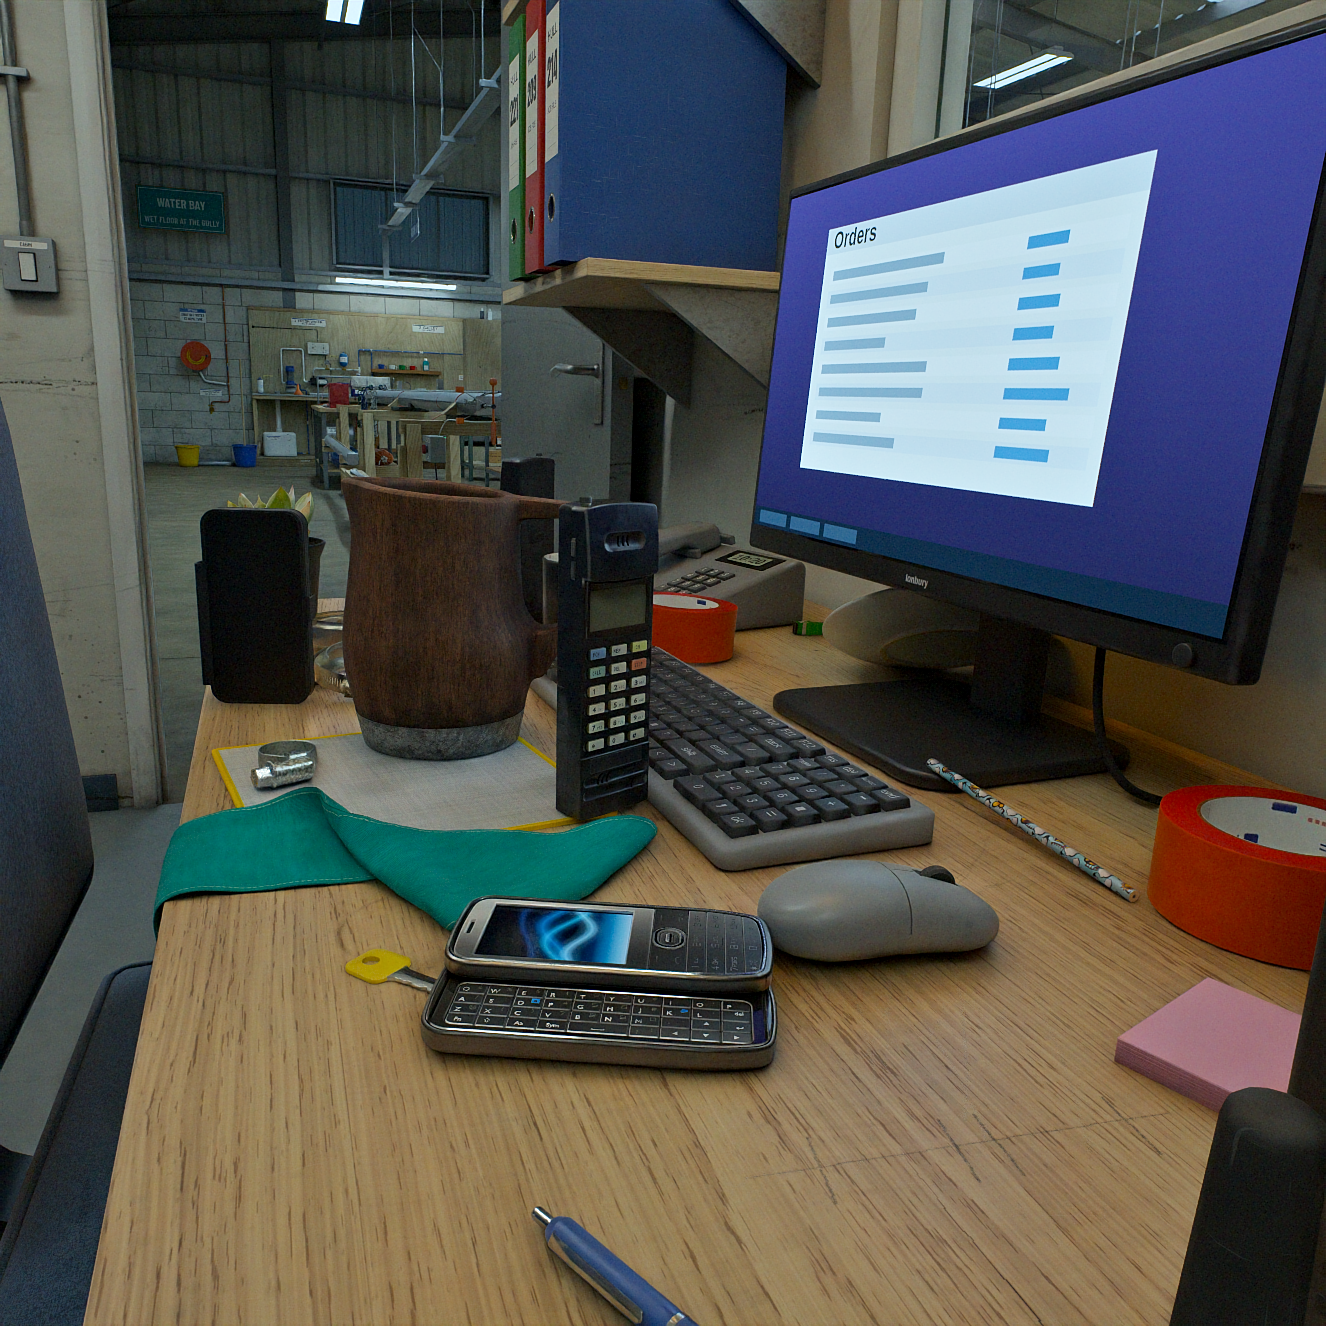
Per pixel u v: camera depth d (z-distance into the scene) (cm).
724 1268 30.9
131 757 251.2
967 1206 33.6
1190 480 57.0
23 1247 65.9
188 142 1326.2
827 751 71.2
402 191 1414.1
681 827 61.5
